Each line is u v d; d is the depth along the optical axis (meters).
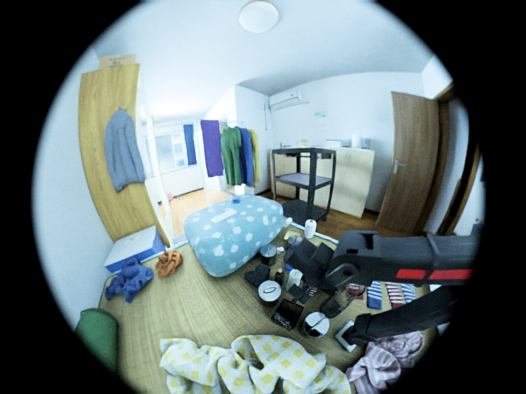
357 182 1.329
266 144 2.613
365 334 0.074
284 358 0.107
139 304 0.211
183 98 1.609
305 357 0.099
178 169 3.292
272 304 0.298
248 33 0.456
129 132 0.454
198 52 0.601
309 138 2.042
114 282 0.214
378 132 1.030
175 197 3.271
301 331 0.191
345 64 0.698
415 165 0.567
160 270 0.387
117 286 0.204
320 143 1.913
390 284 0.209
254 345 0.146
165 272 0.405
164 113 1.892
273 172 1.530
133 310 0.171
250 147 1.050
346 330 0.146
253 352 0.147
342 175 1.486
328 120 1.609
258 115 2.223
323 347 0.133
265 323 0.252
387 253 0.074
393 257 0.064
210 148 0.996
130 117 0.417
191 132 3.078
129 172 0.545
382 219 1.098
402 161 0.704
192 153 3.306
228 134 1.043
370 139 1.184
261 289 0.322
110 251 0.393
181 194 3.469
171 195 3.075
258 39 0.555
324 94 1.412
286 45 0.635
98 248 0.291
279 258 0.534
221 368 0.074
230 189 3.581
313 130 1.911
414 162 0.568
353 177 1.358
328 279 0.128
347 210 1.565
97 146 0.292
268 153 2.733
